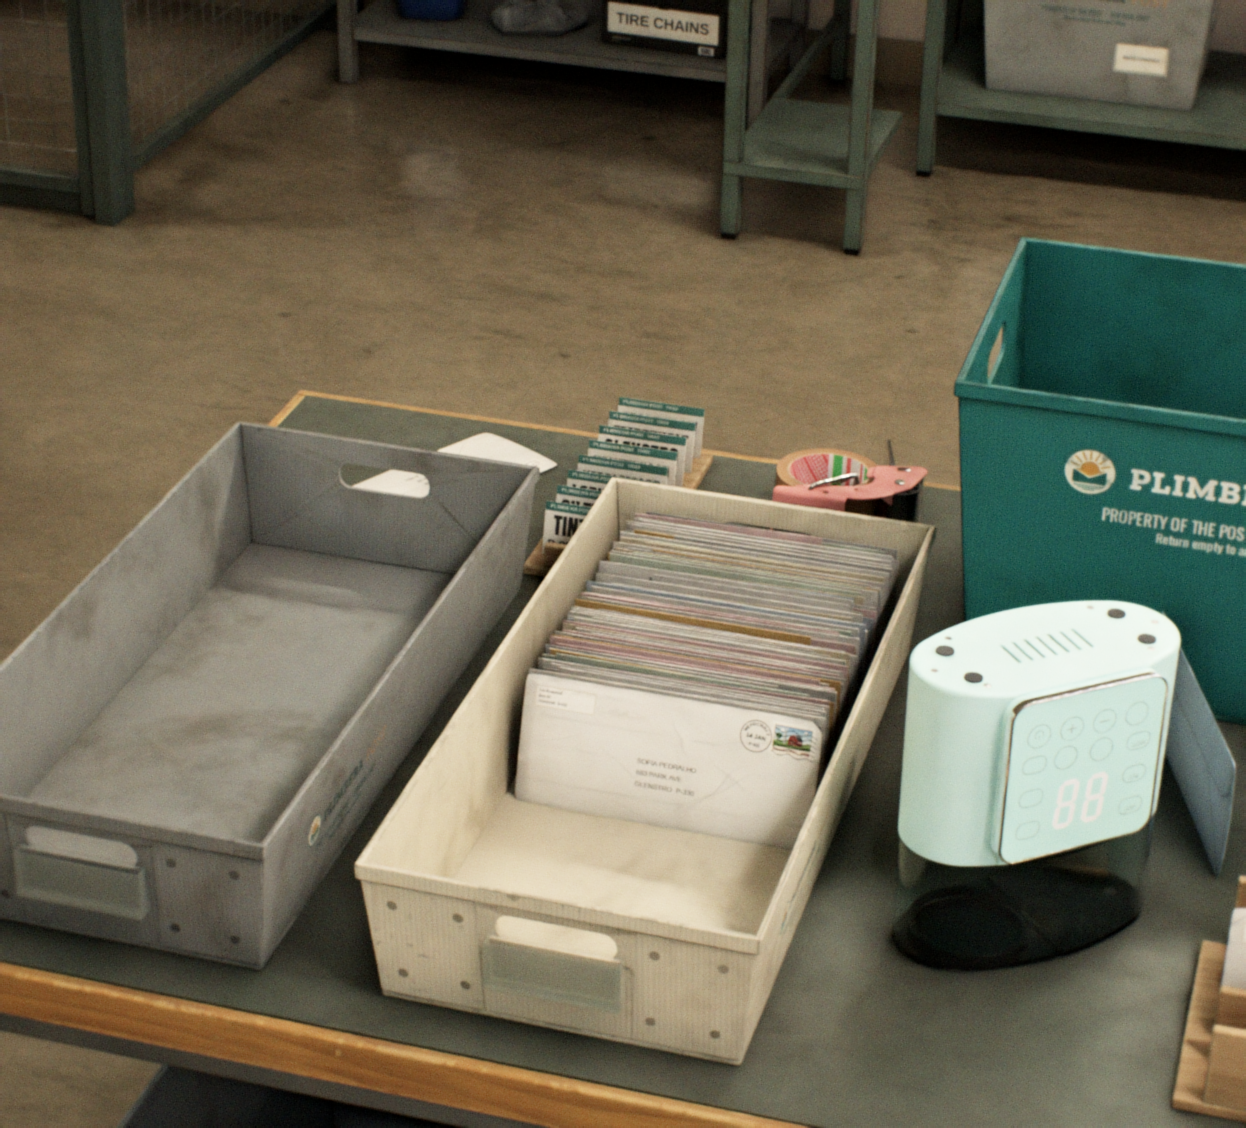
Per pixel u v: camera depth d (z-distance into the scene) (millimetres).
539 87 6232
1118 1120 1915
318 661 2423
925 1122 1908
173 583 2457
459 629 2369
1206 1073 1907
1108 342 2564
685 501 2472
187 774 2261
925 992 2036
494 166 5789
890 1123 1907
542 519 2676
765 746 2174
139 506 4420
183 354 4932
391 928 1979
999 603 2376
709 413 4765
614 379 4878
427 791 2071
